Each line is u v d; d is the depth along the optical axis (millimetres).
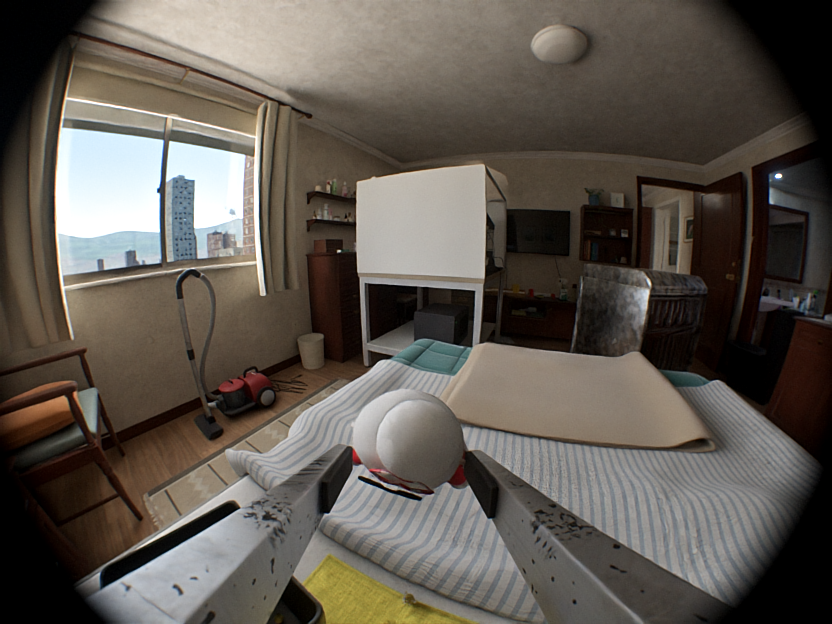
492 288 3263
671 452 380
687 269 2338
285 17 748
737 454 287
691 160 1697
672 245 3506
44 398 293
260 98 1424
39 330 434
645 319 1013
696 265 1997
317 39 965
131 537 420
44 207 409
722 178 1448
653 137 1590
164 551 136
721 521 168
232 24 686
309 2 687
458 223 1604
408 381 849
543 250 2891
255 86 1284
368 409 85
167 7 428
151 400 1054
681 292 1006
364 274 2024
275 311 1989
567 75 1177
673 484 286
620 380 710
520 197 2929
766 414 704
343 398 694
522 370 866
